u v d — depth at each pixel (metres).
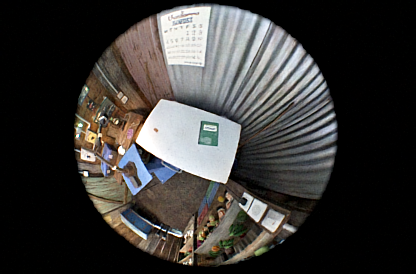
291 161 0.332
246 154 1.170
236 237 0.200
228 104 0.637
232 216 0.313
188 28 0.102
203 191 1.174
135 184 0.394
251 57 0.205
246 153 1.174
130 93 0.604
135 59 0.254
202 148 0.577
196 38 0.170
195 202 1.081
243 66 0.283
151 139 0.559
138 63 0.317
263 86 0.323
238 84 0.414
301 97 0.176
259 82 0.325
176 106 0.678
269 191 0.372
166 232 0.538
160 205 0.952
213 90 0.557
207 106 0.772
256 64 0.229
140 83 0.607
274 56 0.121
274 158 0.545
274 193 0.312
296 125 0.345
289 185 0.243
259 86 0.348
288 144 0.417
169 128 0.604
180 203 1.041
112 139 0.509
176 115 0.647
